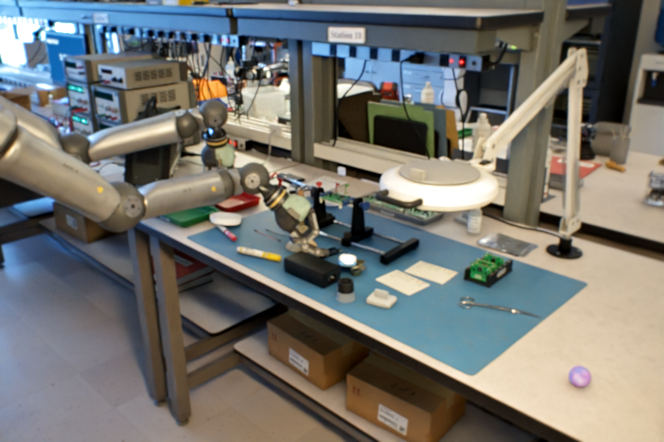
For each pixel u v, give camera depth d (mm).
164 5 2225
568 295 1359
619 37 4263
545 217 1855
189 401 2141
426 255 1565
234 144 2588
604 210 1859
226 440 2088
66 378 2427
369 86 3429
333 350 1996
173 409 2144
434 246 1617
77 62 2559
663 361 1125
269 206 1404
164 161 2041
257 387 2359
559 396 1034
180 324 2023
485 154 1134
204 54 6989
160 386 2225
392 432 1823
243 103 3516
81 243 3191
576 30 1766
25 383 2399
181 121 1526
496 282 1418
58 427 2159
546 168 1879
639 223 1757
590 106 4805
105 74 2447
